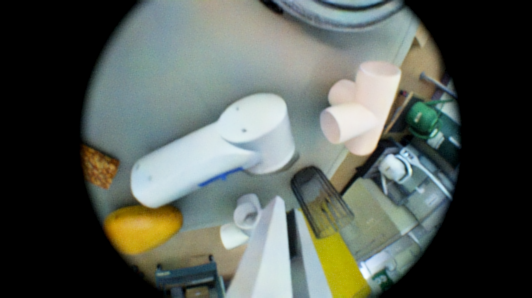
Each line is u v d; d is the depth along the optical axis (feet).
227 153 0.434
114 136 0.470
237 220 0.754
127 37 0.337
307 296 0.181
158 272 6.345
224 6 0.375
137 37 0.347
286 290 0.169
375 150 6.005
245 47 0.455
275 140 0.434
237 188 0.852
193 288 10.503
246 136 0.417
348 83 0.607
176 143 0.487
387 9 0.388
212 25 0.394
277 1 0.311
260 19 0.421
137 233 0.562
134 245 0.552
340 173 6.682
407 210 5.930
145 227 0.583
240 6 0.387
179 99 0.481
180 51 0.405
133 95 0.425
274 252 0.208
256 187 0.905
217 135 0.456
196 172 0.439
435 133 4.292
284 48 0.493
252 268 0.186
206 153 0.438
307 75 0.579
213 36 0.410
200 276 6.989
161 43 0.377
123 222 0.552
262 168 0.494
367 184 6.642
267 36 0.455
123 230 0.539
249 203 0.765
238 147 0.432
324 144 0.870
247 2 0.386
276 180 0.929
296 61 0.532
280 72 0.538
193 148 0.450
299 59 0.531
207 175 0.454
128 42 0.345
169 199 0.467
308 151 0.860
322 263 5.533
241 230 0.718
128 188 0.613
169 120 0.509
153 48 0.377
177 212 0.664
